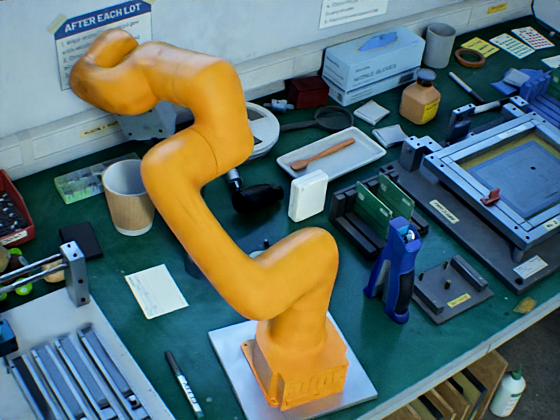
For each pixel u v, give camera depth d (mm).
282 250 1044
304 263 1041
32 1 1332
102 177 1393
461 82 1920
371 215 1485
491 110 1863
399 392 1249
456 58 2011
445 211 1554
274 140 1652
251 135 1106
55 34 1401
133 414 1132
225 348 1268
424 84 1754
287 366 1162
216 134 1068
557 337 2356
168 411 1167
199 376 1236
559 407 2162
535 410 2149
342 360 1179
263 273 1009
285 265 1027
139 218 1416
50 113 1505
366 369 1276
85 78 1138
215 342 1275
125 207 1386
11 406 1140
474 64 1992
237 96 1063
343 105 1810
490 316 1383
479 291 1412
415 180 1616
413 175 1627
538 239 1441
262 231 1489
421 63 1988
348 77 1758
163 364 1246
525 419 2125
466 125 1720
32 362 1204
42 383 1177
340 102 1814
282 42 1766
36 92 1455
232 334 1290
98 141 1623
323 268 1061
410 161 1617
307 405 1202
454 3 2044
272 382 1171
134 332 1287
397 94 1872
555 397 2187
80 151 1609
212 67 1039
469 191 1515
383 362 1289
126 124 1294
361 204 1499
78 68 1159
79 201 1502
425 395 1960
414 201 1582
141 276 1378
